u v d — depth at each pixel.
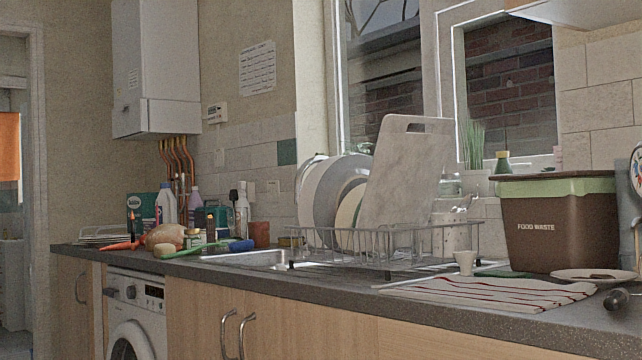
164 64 2.878
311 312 1.313
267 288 1.392
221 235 2.391
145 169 3.579
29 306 5.290
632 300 0.955
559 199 1.227
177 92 2.911
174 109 2.897
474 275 1.291
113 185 3.472
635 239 1.149
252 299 1.507
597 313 0.869
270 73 2.491
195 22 2.987
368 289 1.170
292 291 1.313
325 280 1.309
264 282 1.402
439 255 1.458
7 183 6.612
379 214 1.444
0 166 5.899
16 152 5.988
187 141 3.105
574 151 1.437
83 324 2.635
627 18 1.314
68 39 3.361
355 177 1.572
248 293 1.523
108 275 2.393
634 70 1.324
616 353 0.754
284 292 1.337
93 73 3.435
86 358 2.607
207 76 2.938
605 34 1.383
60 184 3.298
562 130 1.461
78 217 3.346
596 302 0.950
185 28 2.953
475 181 1.738
